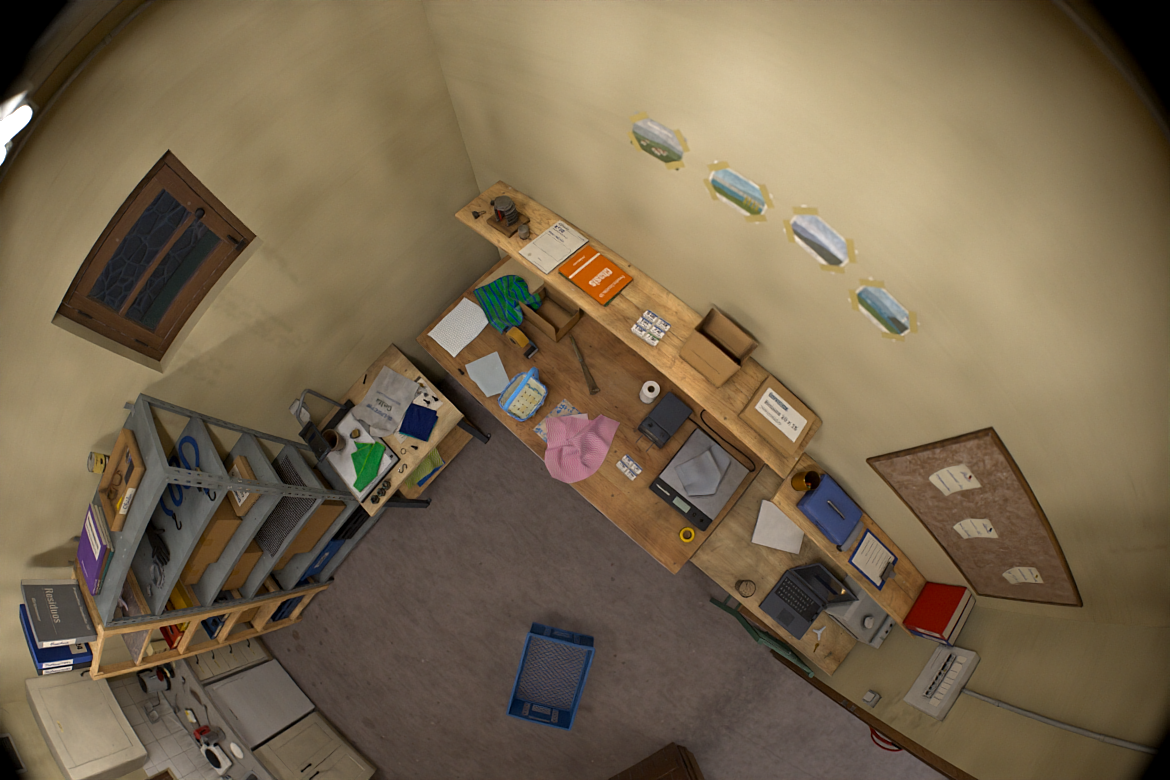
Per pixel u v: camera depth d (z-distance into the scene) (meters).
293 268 1.131
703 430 1.656
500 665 2.253
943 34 0.188
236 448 1.363
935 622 1.062
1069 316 0.300
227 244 0.879
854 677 1.419
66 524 0.597
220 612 1.316
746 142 0.618
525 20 0.623
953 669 0.889
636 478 1.626
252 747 1.328
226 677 1.647
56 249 0.305
